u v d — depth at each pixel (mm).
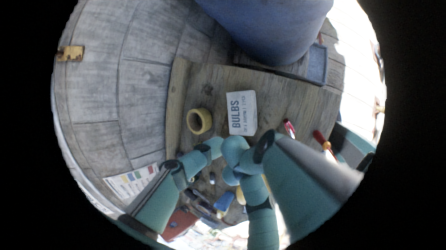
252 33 273
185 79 428
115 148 224
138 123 323
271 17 167
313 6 91
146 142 364
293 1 100
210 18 498
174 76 374
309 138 199
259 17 181
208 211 342
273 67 602
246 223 963
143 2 192
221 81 356
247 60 698
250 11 169
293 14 135
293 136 166
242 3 150
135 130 312
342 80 521
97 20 84
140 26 232
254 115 254
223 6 181
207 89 389
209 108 385
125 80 251
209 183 397
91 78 134
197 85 417
